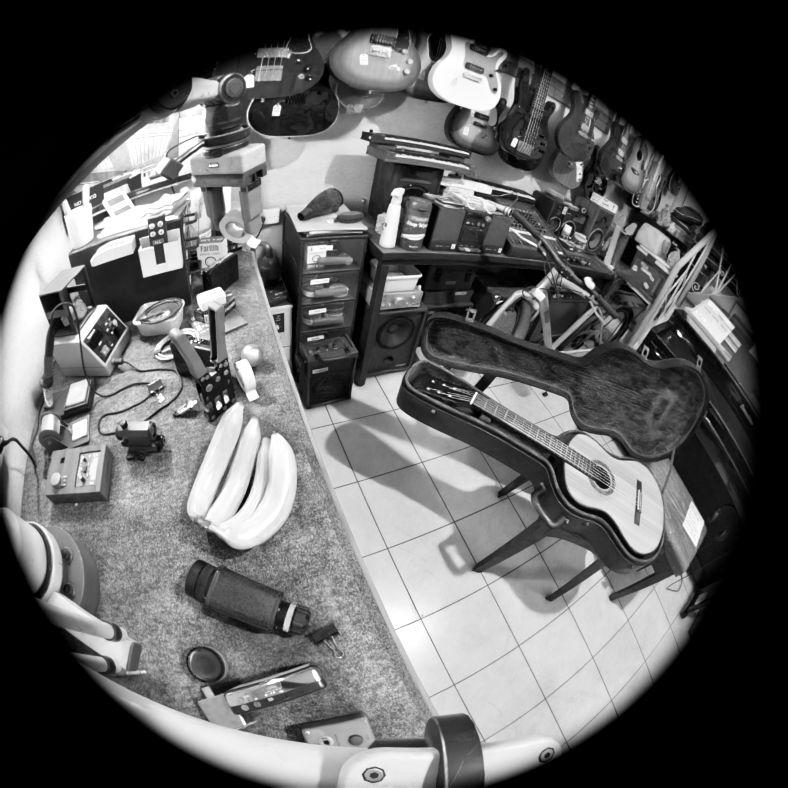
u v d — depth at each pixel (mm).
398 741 58
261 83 578
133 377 570
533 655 1014
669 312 2001
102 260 485
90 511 392
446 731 54
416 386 1035
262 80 565
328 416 1602
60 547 302
